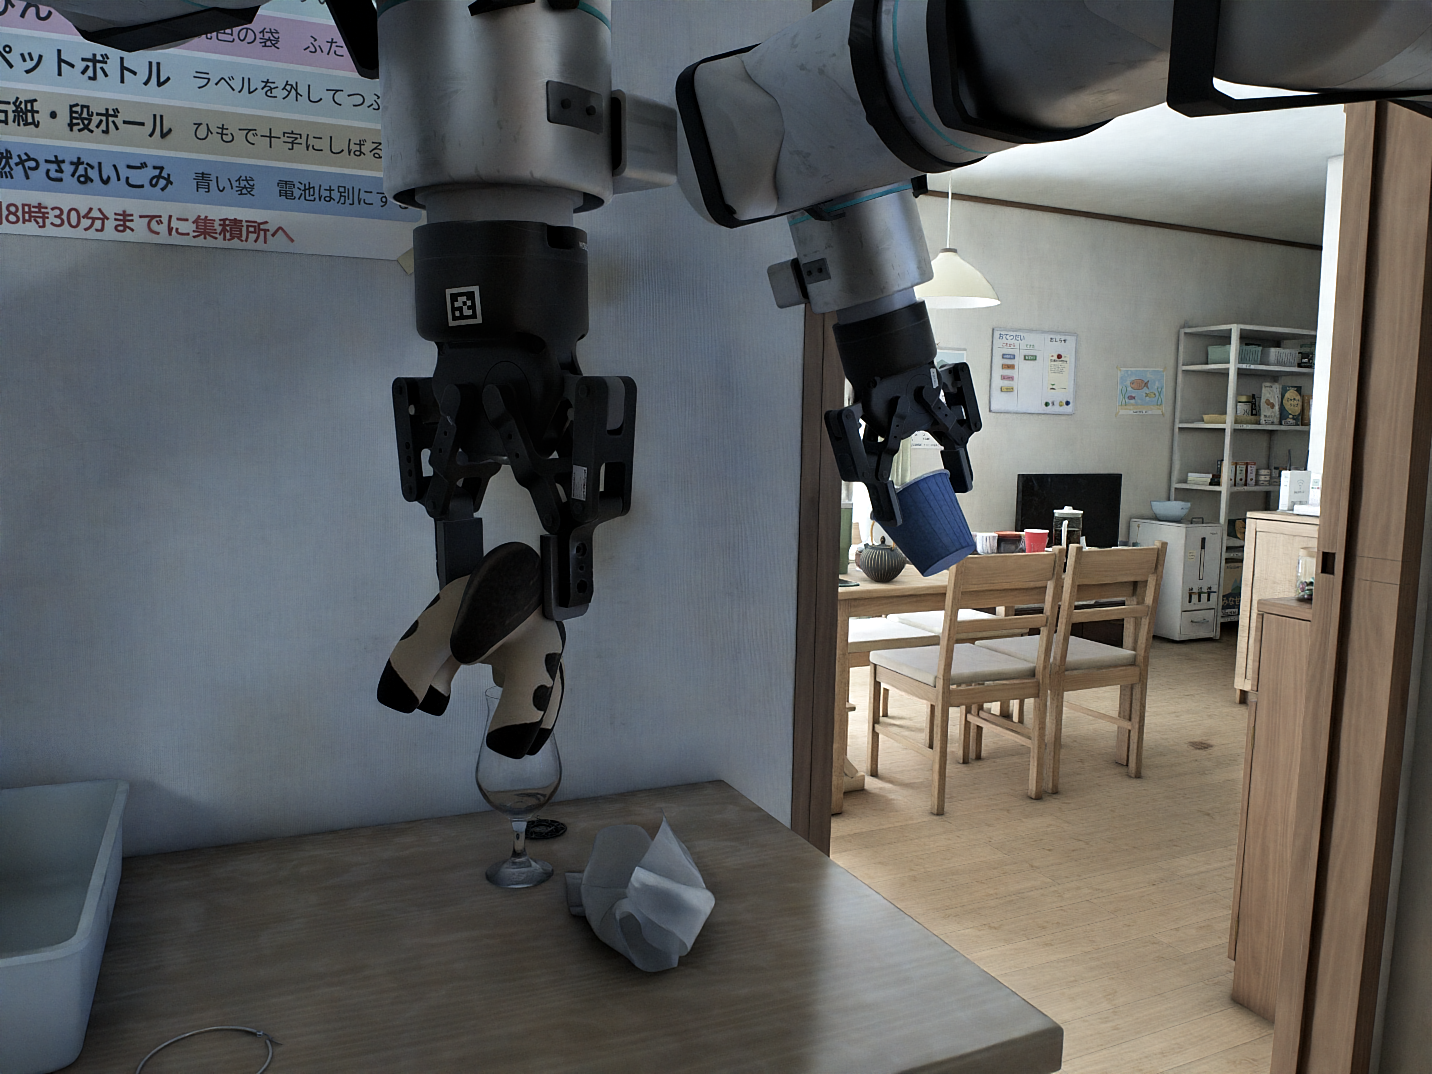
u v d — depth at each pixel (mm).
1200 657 5912
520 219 429
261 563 855
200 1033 593
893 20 481
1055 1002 2307
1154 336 6549
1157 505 6450
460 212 427
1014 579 3420
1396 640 1489
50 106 760
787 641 1069
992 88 450
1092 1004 2300
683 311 986
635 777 1014
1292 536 4610
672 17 952
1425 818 1523
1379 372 1497
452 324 429
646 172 458
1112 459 6505
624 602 991
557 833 896
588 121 426
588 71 423
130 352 800
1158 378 6597
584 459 424
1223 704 4887
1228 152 4806
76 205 774
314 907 753
